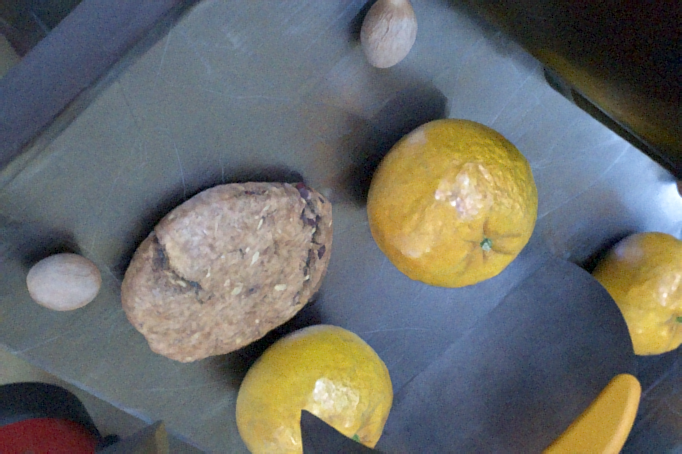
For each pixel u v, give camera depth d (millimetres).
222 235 371
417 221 390
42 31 1021
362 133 407
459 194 386
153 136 348
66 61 334
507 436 512
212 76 346
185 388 440
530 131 471
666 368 641
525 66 440
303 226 394
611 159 527
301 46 361
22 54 1018
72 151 332
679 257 554
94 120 330
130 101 333
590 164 518
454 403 531
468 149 392
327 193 416
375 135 412
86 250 361
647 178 561
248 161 380
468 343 545
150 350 413
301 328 447
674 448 618
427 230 390
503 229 399
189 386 441
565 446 494
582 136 498
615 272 558
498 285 539
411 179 391
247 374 440
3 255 342
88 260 353
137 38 325
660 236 566
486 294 537
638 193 565
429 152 393
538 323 537
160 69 333
